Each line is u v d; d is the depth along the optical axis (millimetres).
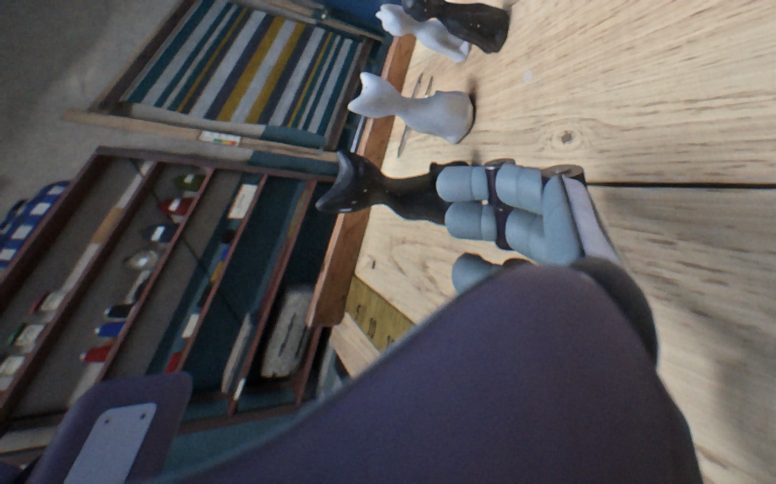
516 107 254
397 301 283
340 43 3107
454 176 129
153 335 1892
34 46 2074
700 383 110
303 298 2103
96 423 240
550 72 238
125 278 1916
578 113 201
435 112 284
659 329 125
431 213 229
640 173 155
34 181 1869
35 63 2048
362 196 210
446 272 244
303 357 2021
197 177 2139
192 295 2038
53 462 222
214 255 2162
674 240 133
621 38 197
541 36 265
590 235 65
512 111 256
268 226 2376
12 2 2096
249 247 2274
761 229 113
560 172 104
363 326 311
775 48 131
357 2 3195
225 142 2303
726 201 124
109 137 2103
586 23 227
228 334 2059
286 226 2435
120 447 237
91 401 247
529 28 285
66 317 1670
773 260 108
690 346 116
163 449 248
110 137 2106
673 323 123
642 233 144
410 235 310
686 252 128
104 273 1880
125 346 1823
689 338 117
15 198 1810
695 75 152
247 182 2408
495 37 307
